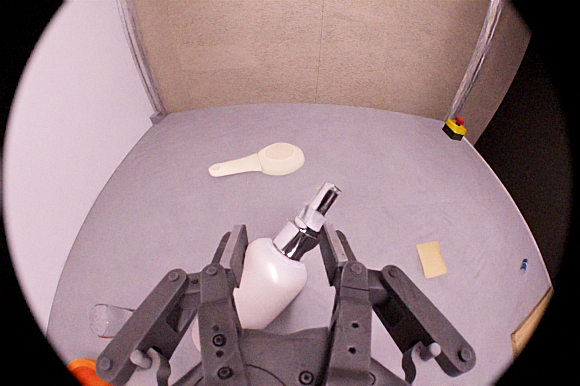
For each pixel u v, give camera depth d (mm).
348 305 50
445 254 224
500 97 634
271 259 97
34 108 100
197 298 64
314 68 747
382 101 859
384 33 572
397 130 481
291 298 97
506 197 295
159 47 498
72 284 154
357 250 246
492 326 114
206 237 259
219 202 305
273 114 520
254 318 90
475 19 355
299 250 100
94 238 230
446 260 217
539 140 628
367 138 441
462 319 145
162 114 537
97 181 303
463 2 319
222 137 441
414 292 54
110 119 330
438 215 278
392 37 579
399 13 481
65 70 149
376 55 664
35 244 109
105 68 266
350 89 823
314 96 867
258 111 536
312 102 895
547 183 561
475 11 322
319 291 209
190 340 155
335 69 745
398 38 576
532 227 714
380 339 157
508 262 178
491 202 288
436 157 401
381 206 298
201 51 650
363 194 317
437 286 191
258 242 110
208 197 312
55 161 174
